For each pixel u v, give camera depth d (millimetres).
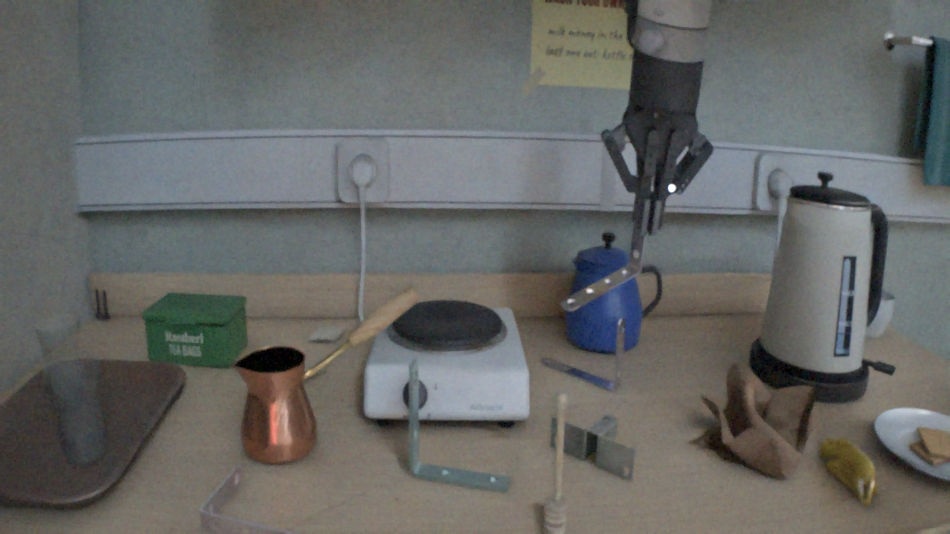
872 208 805
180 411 714
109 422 667
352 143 940
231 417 711
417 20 966
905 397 766
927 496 558
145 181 940
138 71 941
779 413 628
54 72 851
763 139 1049
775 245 1012
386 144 945
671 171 661
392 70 978
